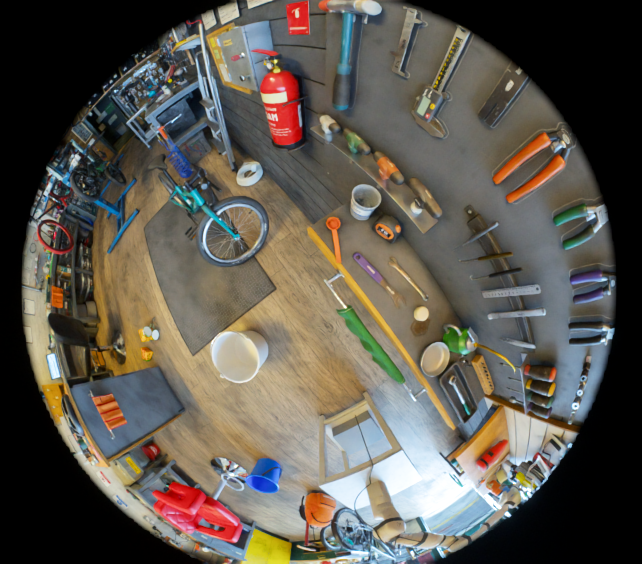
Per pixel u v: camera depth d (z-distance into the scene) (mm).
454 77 75
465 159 182
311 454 1110
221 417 1148
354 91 230
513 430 290
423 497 945
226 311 1256
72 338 445
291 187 1134
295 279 1287
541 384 153
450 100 117
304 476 1069
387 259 482
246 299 1266
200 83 581
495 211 192
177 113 784
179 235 1338
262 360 1051
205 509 413
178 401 1143
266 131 752
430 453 1075
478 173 178
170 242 1331
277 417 1159
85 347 606
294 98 332
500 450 261
